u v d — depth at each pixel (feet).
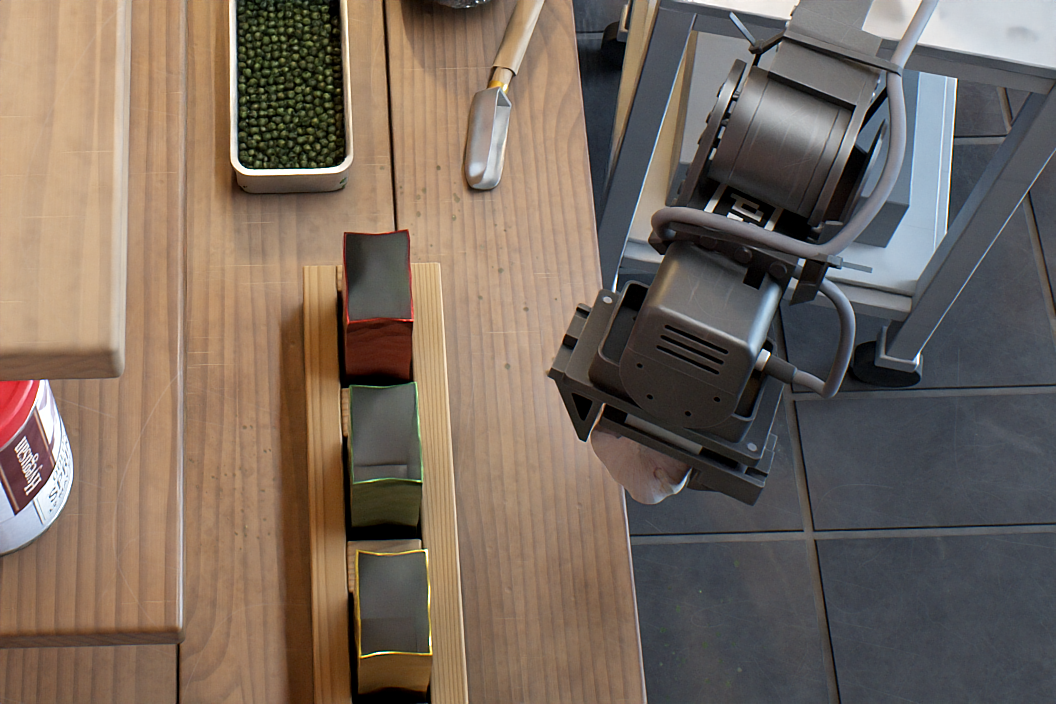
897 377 7.183
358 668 3.821
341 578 4.128
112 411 3.015
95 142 2.064
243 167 4.675
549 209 4.763
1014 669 6.788
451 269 4.688
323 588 4.118
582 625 4.279
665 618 6.879
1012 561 6.970
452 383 4.549
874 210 3.064
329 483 4.227
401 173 4.812
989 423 7.217
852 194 3.179
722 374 3.085
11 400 2.561
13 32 2.130
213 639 4.269
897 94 3.116
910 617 6.876
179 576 2.893
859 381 7.299
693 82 6.714
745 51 6.772
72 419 3.009
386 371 4.303
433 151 4.841
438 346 4.377
